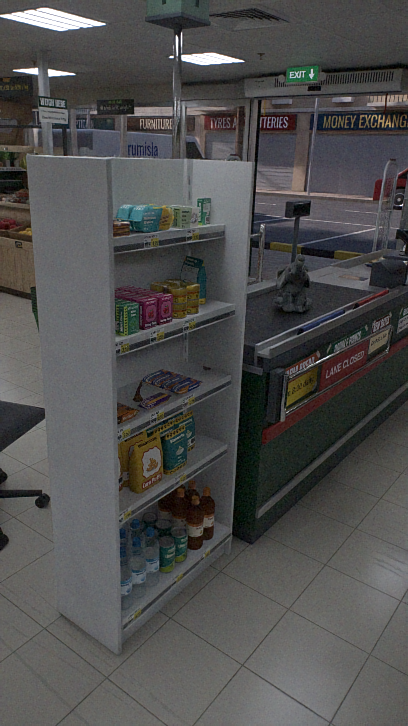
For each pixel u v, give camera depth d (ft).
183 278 6.301
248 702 5.471
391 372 10.667
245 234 5.976
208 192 6.125
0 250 19.732
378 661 5.968
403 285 10.322
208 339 6.664
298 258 7.872
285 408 6.673
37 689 5.534
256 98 21.712
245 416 6.962
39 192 4.743
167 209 5.404
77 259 4.671
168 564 6.362
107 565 5.579
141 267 5.962
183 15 6.334
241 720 5.299
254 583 6.973
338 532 7.979
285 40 14.445
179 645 6.066
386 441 10.613
